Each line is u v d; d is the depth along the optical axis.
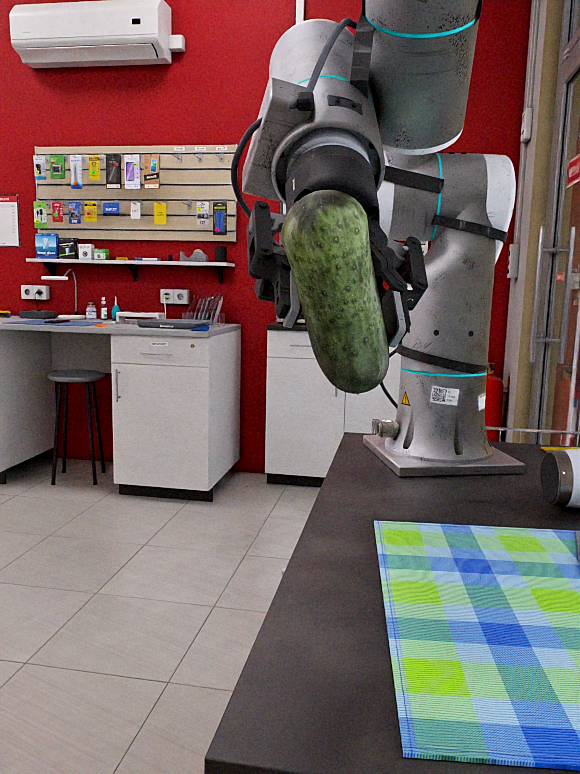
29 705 1.762
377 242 0.489
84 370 3.721
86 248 3.784
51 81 3.785
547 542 0.655
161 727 1.688
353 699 0.406
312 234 0.385
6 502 3.322
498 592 0.545
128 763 1.560
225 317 3.818
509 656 0.452
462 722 0.382
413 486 0.836
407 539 0.654
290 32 0.627
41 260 3.781
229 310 3.807
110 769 1.541
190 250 3.793
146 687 1.853
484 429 0.936
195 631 2.151
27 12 3.540
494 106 3.394
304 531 0.677
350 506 0.756
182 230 3.777
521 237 3.227
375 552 0.629
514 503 0.780
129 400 3.323
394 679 0.422
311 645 0.465
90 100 3.762
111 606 2.300
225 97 3.626
